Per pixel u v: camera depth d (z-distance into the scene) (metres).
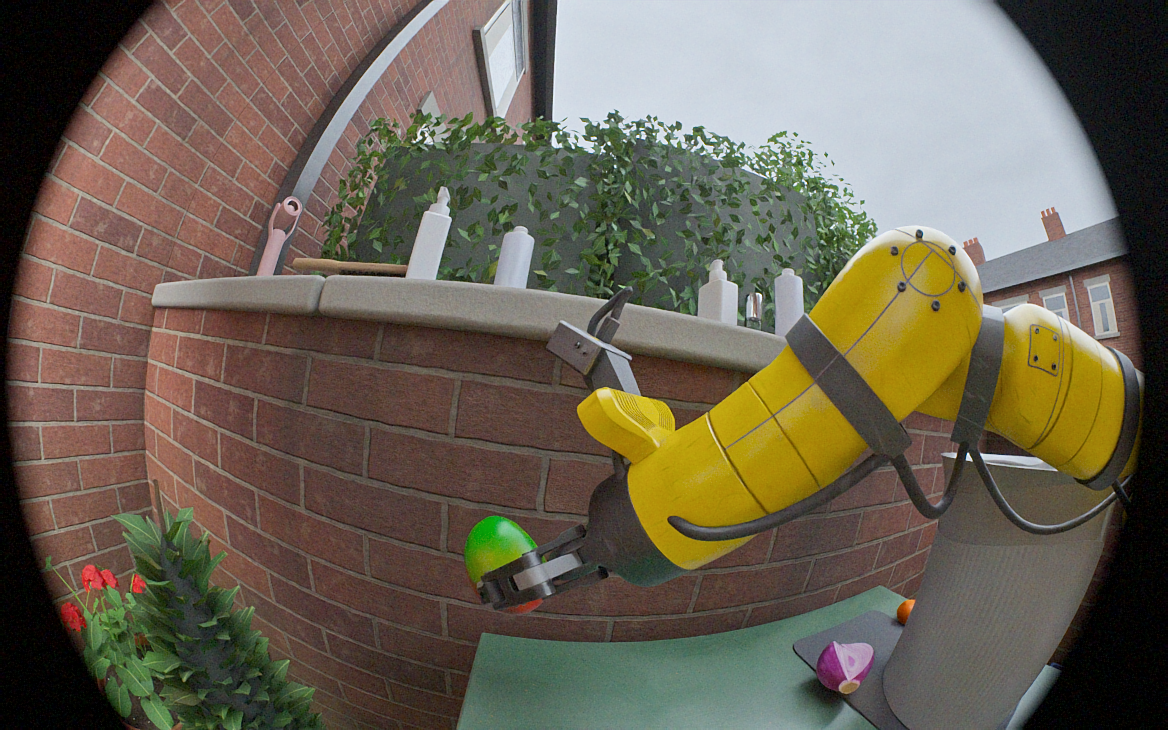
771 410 0.121
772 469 0.116
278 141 0.531
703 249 0.829
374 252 0.700
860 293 0.095
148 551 0.073
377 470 0.342
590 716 0.193
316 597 0.319
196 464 0.305
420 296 0.333
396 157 0.658
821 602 0.379
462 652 0.334
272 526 0.320
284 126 0.522
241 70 0.240
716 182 0.805
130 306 0.216
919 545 0.408
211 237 0.431
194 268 0.402
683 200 0.805
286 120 0.516
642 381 0.372
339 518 0.333
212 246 0.445
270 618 0.302
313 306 0.327
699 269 0.824
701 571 0.366
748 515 0.122
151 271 0.261
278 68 0.356
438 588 0.339
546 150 0.685
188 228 0.341
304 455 0.333
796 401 0.113
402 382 0.351
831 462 0.106
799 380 0.115
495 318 0.338
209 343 0.321
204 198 0.358
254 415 0.327
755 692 0.203
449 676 0.329
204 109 0.211
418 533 0.342
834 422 0.101
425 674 0.325
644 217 0.820
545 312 0.342
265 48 0.258
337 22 0.423
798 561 0.378
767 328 0.832
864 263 0.094
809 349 0.111
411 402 0.350
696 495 0.131
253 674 0.103
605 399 0.161
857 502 0.392
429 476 0.347
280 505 0.324
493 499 0.352
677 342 0.352
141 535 0.066
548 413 0.362
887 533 0.397
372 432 0.344
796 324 0.126
